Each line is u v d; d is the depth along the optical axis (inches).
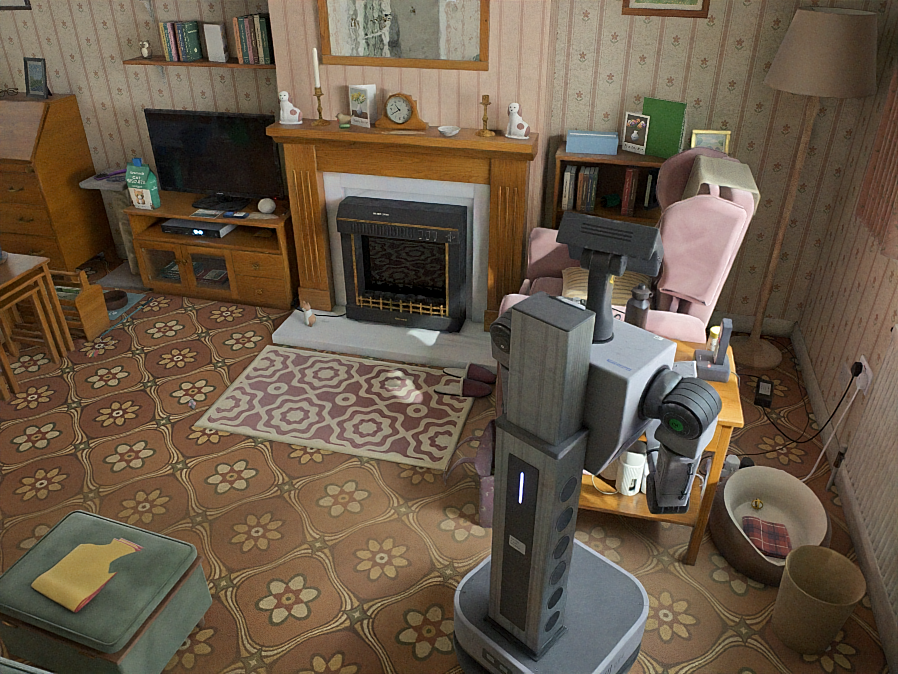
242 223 136.44
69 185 151.61
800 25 100.04
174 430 112.35
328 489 100.70
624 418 53.12
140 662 68.61
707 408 52.09
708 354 83.33
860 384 94.89
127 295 153.20
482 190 124.26
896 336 82.00
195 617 76.94
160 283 149.81
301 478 102.69
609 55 119.80
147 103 147.30
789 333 136.92
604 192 131.42
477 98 117.79
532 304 51.04
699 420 51.61
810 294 129.10
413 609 82.95
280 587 85.66
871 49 98.08
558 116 127.38
